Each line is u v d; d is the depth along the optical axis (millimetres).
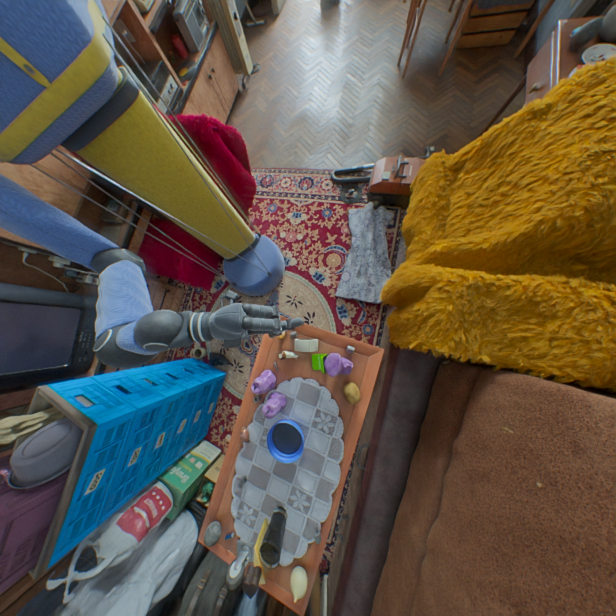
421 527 490
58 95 263
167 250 1093
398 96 1372
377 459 712
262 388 608
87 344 971
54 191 786
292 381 692
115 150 471
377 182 1062
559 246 443
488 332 467
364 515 690
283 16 1822
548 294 398
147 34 970
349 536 759
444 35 1375
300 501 621
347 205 1304
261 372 727
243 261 1199
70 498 510
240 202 1344
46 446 495
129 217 1128
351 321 1172
